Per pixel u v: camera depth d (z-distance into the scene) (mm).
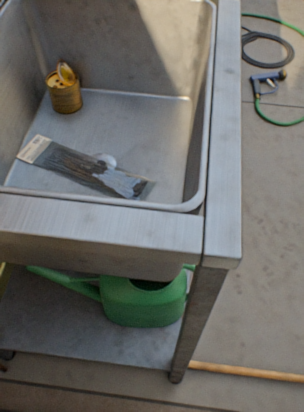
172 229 479
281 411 1148
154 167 877
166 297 956
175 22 857
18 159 882
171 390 1175
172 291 960
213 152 556
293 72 2114
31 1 856
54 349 1070
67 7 860
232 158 550
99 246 476
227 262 468
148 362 1056
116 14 859
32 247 658
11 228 475
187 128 953
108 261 669
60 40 927
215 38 740
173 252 465
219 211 496
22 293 1163
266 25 2386
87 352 1068
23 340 1083
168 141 926
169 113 983
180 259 477
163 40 895
